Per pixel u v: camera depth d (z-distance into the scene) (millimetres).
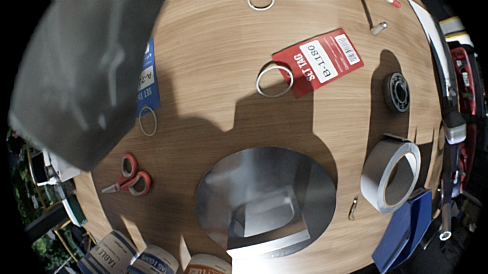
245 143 182
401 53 132
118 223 249
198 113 180
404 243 121
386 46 136
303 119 172
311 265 220
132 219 234
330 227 198
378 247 198
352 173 179
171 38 163
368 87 155
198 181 197
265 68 164
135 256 240
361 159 174
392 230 172
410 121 154
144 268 167
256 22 153
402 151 123
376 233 198
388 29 126
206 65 168
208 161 190
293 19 148
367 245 205
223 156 188
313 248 209
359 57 147
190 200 205
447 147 141
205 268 191
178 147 190
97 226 286
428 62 118
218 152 187
